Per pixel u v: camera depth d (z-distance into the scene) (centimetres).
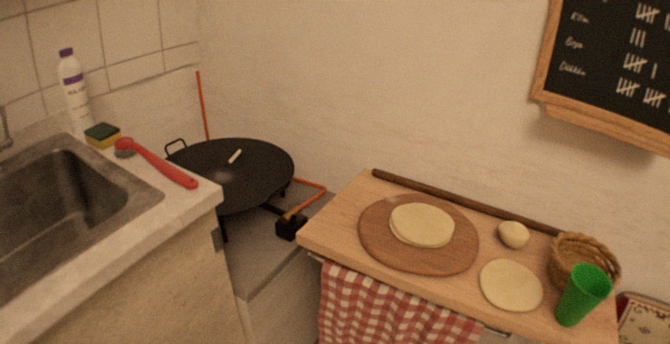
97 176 57.6
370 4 73.2
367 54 79.6
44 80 63.8
